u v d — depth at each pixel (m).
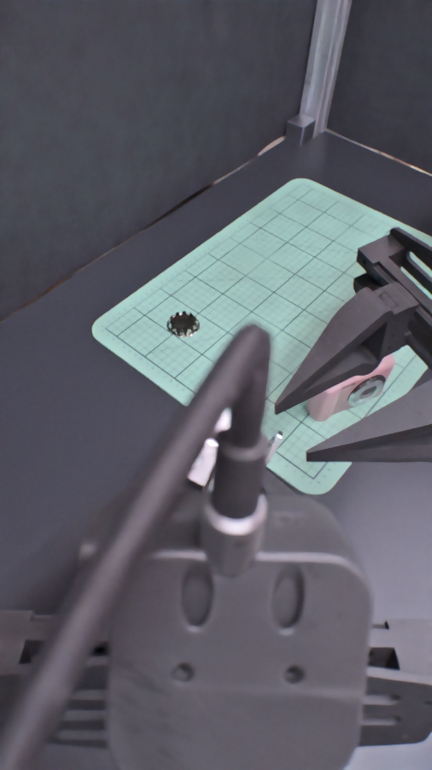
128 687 0.099
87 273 0.768
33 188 0.642
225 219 0.855
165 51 0.686
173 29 0.678
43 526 0.540
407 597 0.509
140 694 0.099
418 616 0.499
